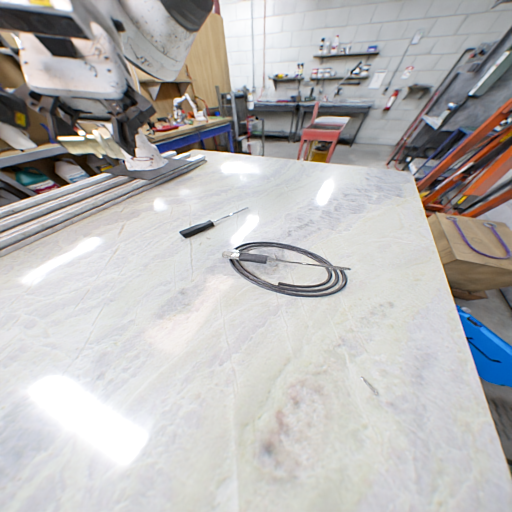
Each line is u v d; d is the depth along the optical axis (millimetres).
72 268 370
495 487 164
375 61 2974
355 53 2876
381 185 643
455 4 2324
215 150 2901
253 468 174
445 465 174
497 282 922
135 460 179
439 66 2802
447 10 2378
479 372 735
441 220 1109
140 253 400
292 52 3203
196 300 310
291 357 244
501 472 170
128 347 256
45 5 132
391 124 3636
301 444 185
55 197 561
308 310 294
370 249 398
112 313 295
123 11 205
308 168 781
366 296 311
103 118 216
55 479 171
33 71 167
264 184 664
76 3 139
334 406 206
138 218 506
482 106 1553
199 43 1919
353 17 2669
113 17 190
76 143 181
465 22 2410
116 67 180
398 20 2566
